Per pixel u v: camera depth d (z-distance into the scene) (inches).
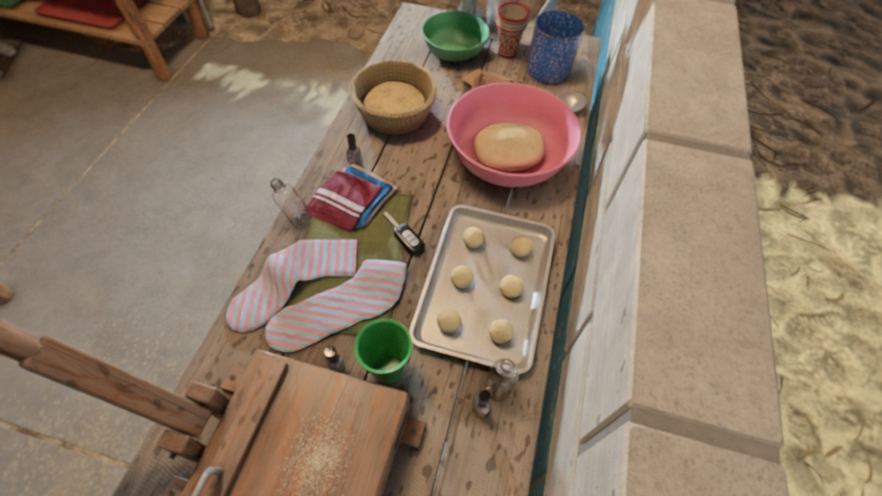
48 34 100.98
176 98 91.13
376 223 37.10
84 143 84.14
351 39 102.66
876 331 68.21
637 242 22.62
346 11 108.70
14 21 103.17
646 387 18.69
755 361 19.40
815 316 69.29
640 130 27.61
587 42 51.13
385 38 50.55
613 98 41.18
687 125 26.97
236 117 88.72
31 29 101.78
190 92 92.17
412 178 39.95
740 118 27.40
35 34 100.87
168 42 100.47
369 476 24.40
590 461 21.20
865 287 72.15
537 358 31.67
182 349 64.08
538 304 33.02
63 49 98.36
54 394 60.42
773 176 84.29
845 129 91.34
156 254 72.08
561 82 47.14
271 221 75.97
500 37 47.51
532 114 42.51
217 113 89.17
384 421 25.90
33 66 95.17
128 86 92.65
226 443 24.67
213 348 31.45
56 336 64.61
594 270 30.84
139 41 86.44
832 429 60.59
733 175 24.97
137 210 76.47
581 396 26.07
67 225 74.54
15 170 80.35
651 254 22.12
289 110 90.13
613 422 20.04
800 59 103.21
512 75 47.74
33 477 55.24
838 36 108.51
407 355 27.28
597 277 30.12
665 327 20.12
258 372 26.74
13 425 58.40
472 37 49.94
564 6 112.32
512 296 33.16
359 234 36.49
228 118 88.52
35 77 93.38
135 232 74.15
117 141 84.61
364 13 108.41
